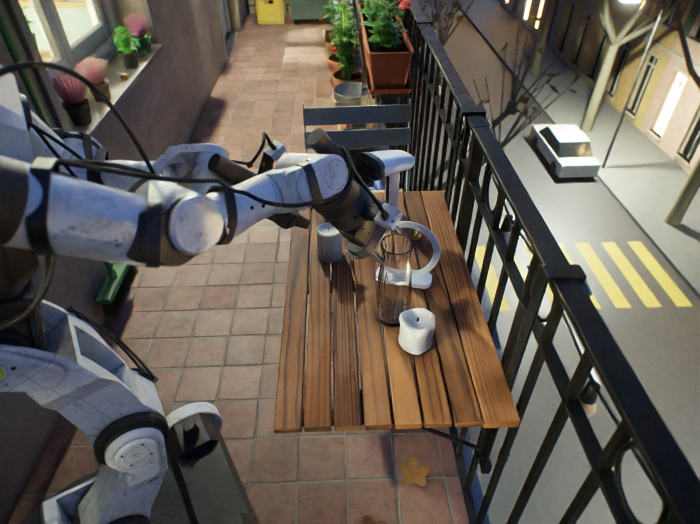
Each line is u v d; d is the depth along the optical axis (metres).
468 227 1.383
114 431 0.979
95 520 1.150
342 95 3.561
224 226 0.691
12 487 1.520
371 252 0.943
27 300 0.740
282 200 0.757
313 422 0.911
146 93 2.671
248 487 1.566
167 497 1.375
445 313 1.120
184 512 1.344
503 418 0.914
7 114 0.571
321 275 1.224
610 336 0.690
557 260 0.816
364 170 1.301
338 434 1.702
